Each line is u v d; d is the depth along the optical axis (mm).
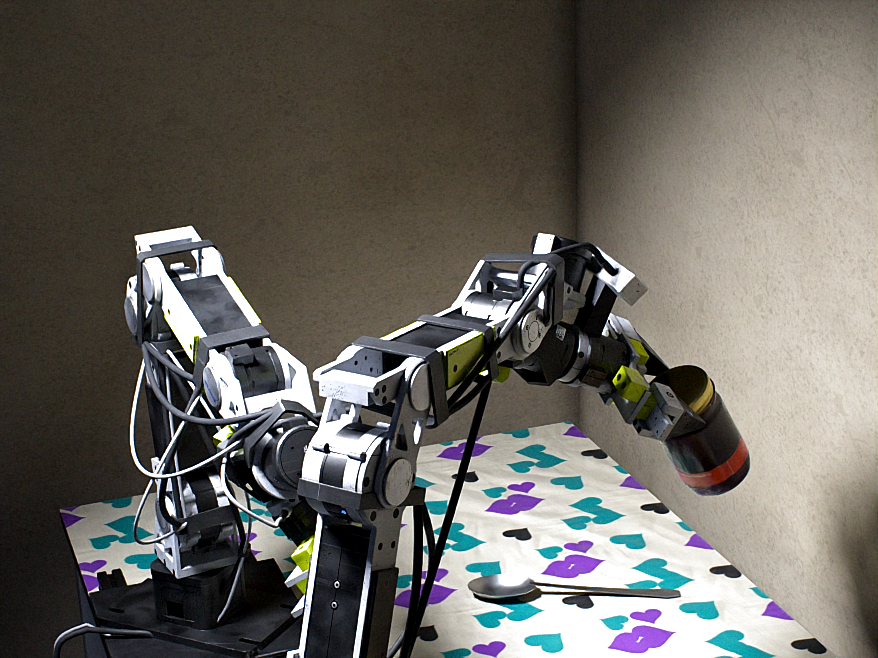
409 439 1506
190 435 1937
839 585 2064
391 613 1529
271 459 1648
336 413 1535
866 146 1872
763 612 2072
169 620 2006
